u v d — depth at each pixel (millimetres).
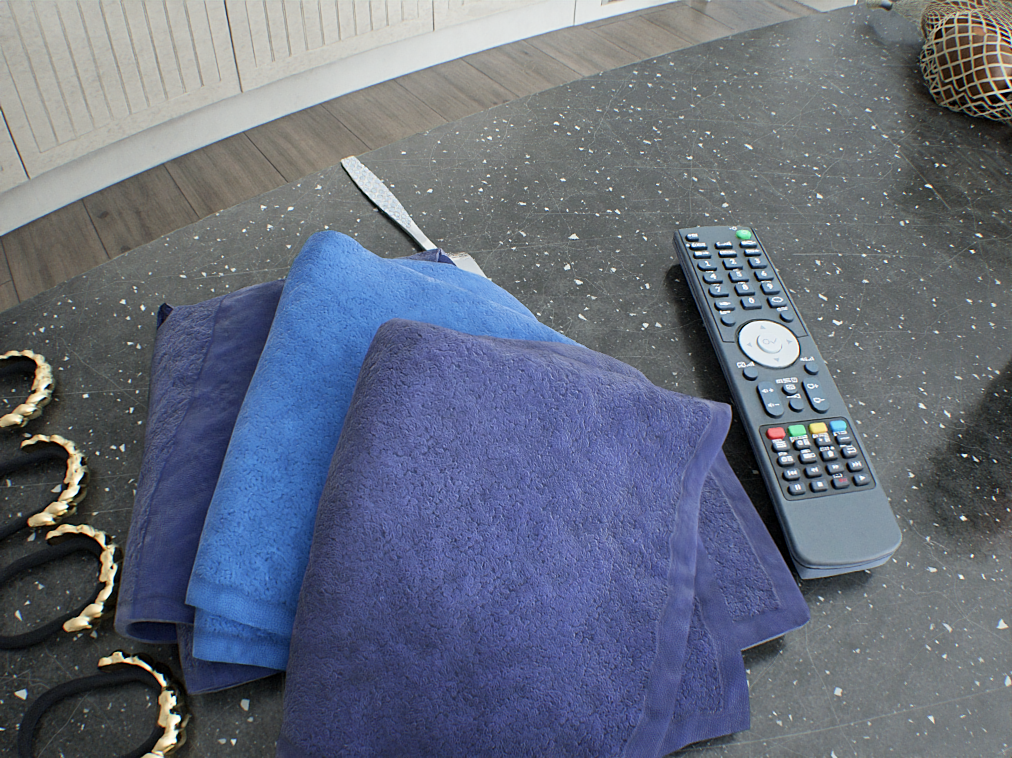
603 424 294
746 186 489
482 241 445
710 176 494
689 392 379
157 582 273
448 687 252
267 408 294
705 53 610
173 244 441
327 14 1968
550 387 286
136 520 291
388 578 257
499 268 431
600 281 427
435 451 268
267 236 446
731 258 412
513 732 248
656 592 277
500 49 2462
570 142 513
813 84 588
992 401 380
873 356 398
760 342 371
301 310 318
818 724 276
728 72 590
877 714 277
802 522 311
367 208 463
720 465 333
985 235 473
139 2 1629
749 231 428
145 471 306
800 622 285
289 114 2189
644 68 586
